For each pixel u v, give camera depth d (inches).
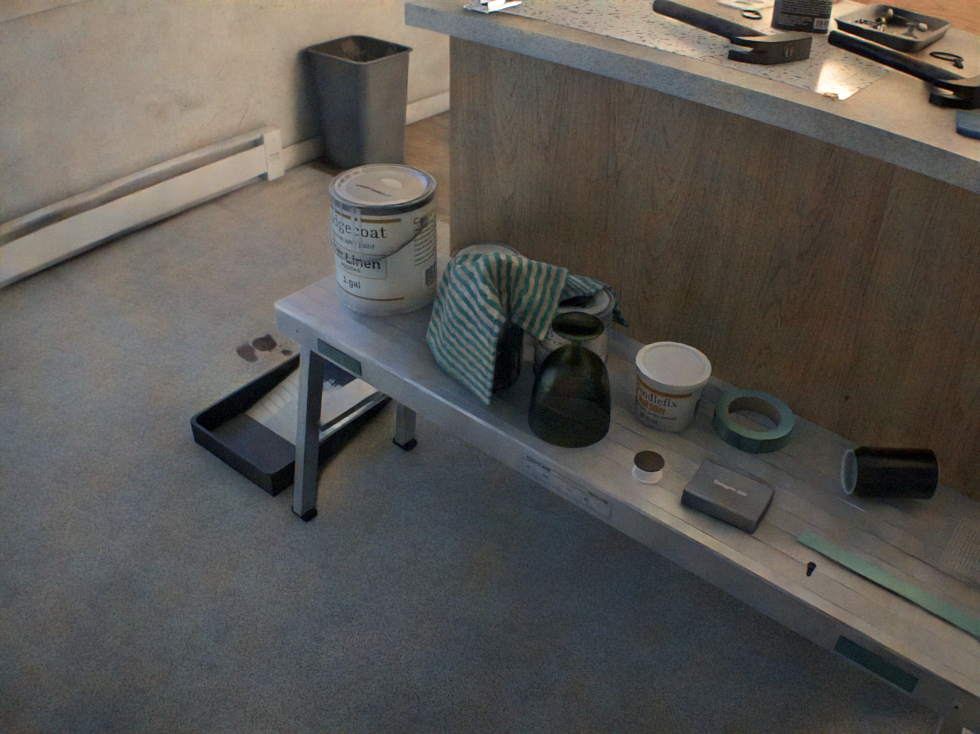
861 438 52.74
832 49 51.53
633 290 59.73
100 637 58.56
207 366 84.46
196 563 64.46
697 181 52.54
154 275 98.37
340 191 53.17
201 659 57.62
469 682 57.04
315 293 57.75
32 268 97.74
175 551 65.32
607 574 64.82
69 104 93.69
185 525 67.53
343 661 58.05
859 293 48.65
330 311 56.02
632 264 58.78
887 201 45.10
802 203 48.57
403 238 52.85
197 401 80.05
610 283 60.80
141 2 95.12
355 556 65.64
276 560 65.04
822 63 48.69
